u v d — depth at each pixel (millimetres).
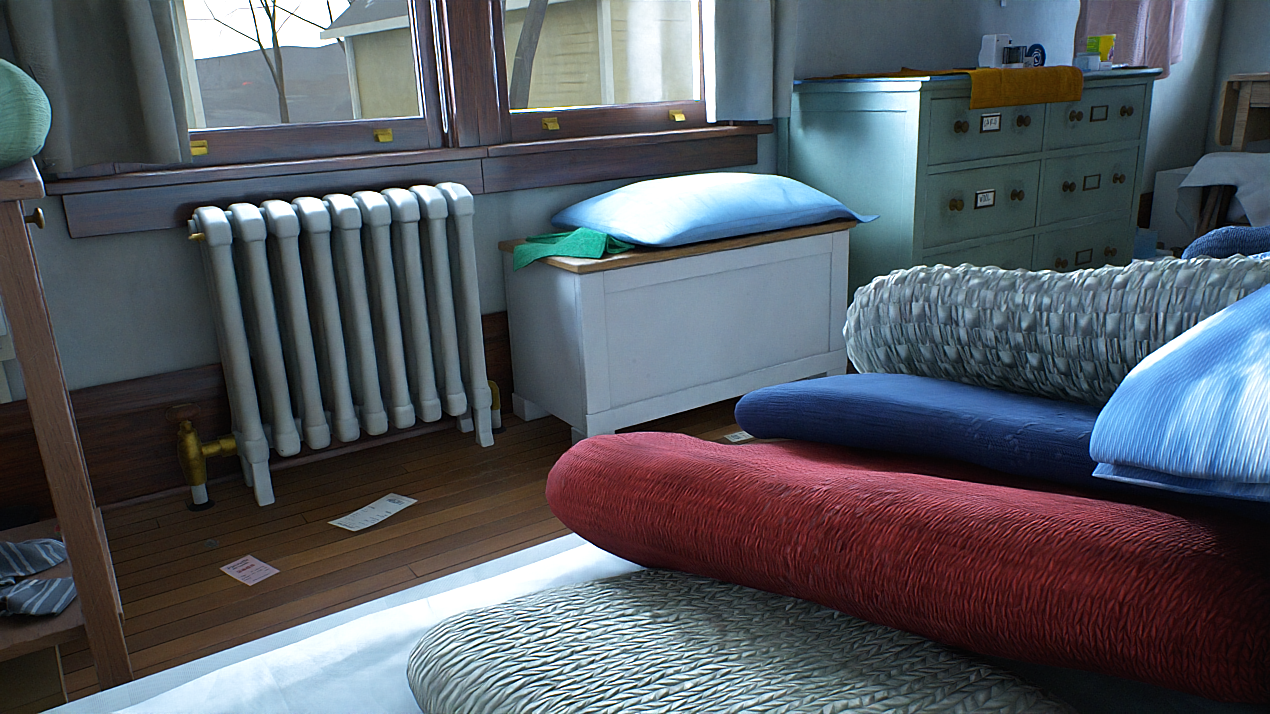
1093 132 2695
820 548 320
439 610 400
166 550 1763
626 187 2281
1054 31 3360
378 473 2074
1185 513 362
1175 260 441
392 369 2039
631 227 2045
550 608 336
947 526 302
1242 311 294
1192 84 3966
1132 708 323
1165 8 3105
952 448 416
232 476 2061
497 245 2321
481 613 333
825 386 460
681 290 2140
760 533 335
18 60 1559
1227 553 282
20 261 978
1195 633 270
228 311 1816
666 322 2137
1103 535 286
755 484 347
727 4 2409
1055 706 287
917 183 2321
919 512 310
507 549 1714
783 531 330
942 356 513
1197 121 4058
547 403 2234
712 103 2400
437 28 2090
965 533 298
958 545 297
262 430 1913
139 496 1966
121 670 1132
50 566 1266
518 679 290
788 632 326
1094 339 463
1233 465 258
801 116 2617
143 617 1538
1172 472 286
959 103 2341
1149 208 3957
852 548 313
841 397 444
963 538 297
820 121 2559
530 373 2283
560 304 2072
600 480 380
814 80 2549
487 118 2209
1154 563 277
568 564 436
